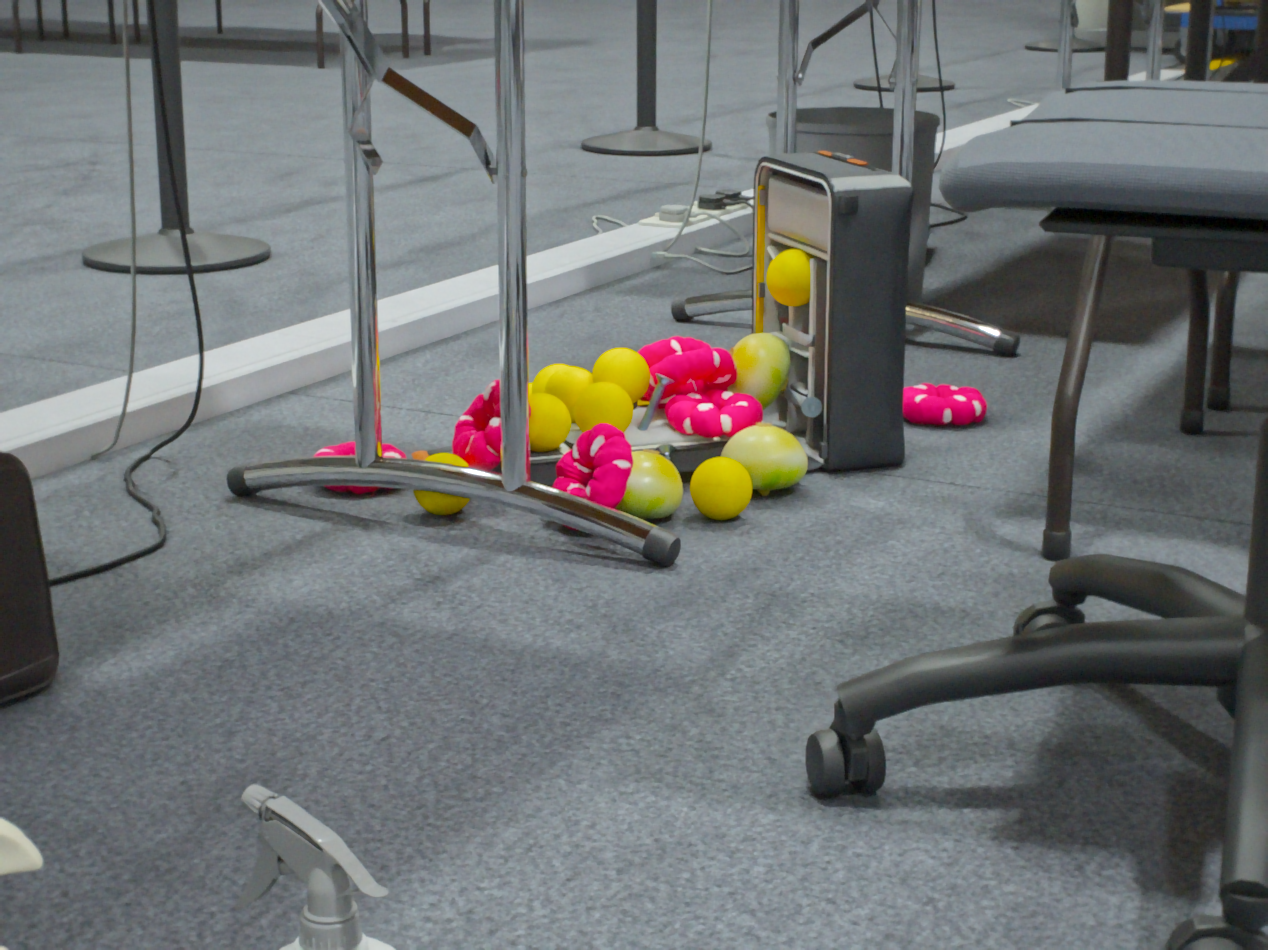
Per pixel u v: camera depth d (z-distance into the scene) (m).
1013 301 3.359
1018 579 2.025
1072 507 2.257
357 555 2.097
